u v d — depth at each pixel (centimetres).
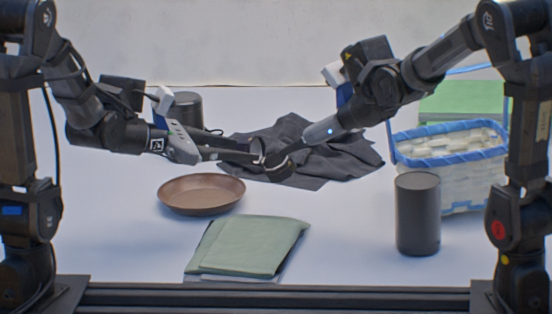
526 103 204.5
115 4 314.6
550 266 239.4
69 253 251.6
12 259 221.9
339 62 240.5
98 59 320.2
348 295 225.4
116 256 249.8
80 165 284.5
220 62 317.6
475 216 256.9
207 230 254.2
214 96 313.5
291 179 273.8
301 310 221.9
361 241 250.4
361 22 310.1
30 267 223.1
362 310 226.0
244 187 266.3
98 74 321.5
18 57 212.7
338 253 246.9
